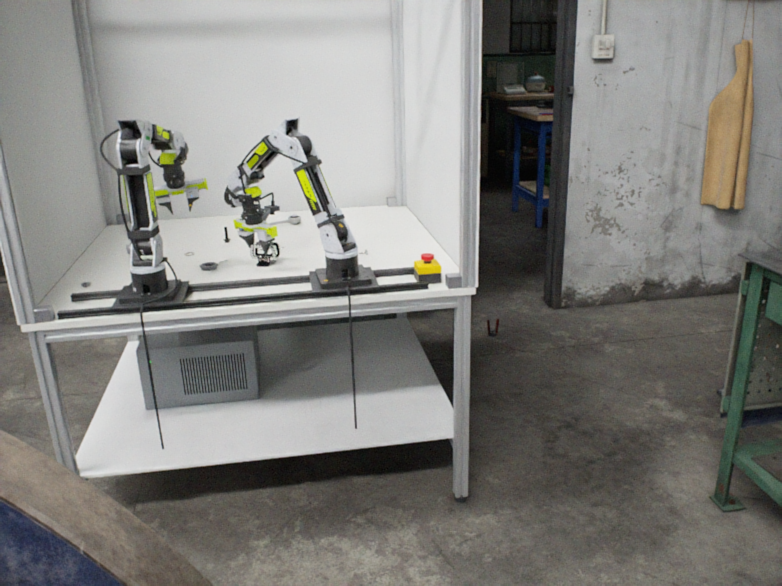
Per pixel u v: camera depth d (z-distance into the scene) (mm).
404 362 2676
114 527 624
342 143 2853
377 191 2945
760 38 3444
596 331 3476
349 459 2472
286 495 2283
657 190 3631
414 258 2239
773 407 2215
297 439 2177
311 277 2005
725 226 3771
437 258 2233
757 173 3695
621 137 3499
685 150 3581
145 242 1855
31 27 2039
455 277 1948
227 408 2373
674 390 2879
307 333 2967
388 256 2267
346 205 2943
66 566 600
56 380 1890
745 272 1962
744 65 3388
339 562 1980
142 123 1780
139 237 1840
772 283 1861
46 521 587
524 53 7282
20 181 1868
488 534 2076
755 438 2517
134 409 2380
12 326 3742
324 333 2962
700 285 3871
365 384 2514
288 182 2870
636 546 2004
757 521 2086
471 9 1719
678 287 3851
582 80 3368
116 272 2186
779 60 3500
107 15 2548
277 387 2509
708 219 3739
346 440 2164
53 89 2211
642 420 2663
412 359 2699
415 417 2285
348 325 3038
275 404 2391
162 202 2117
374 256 2271
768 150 3660
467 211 1886
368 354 2753
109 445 2167
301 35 2686
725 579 1866
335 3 2667
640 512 2148
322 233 1936
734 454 2083
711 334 3401
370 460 2463
